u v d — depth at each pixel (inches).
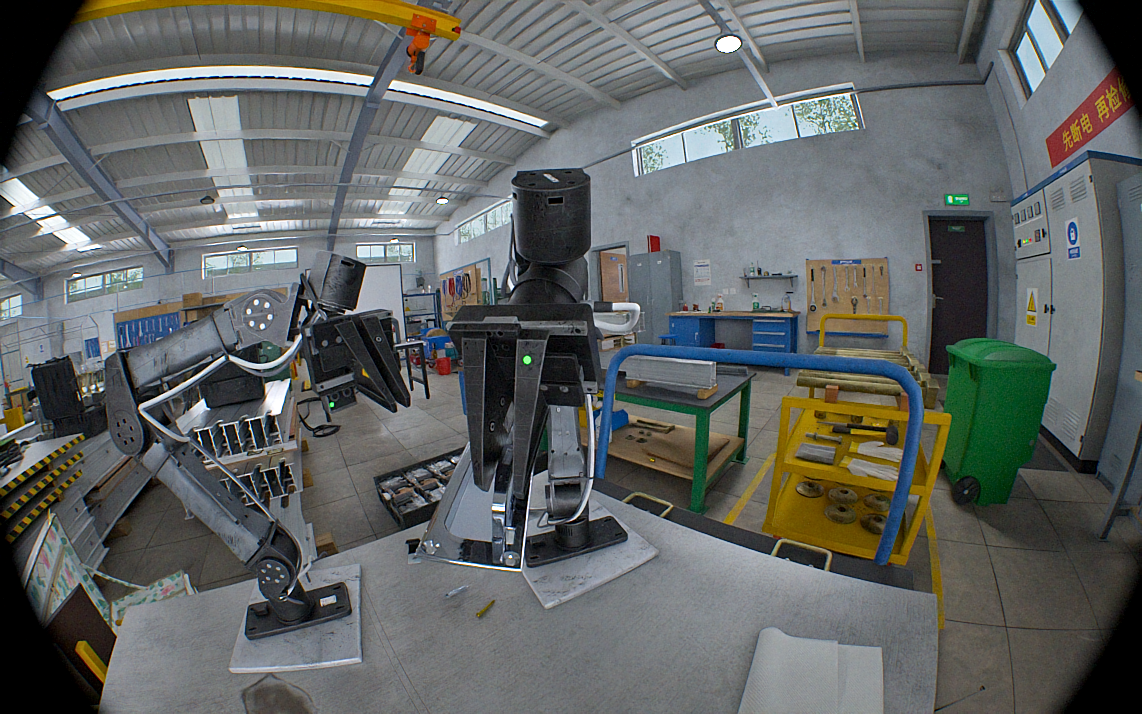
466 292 247.38
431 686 10.17
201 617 8.55
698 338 185.41
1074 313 26.72
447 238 458.05
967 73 62.05
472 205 395.26
